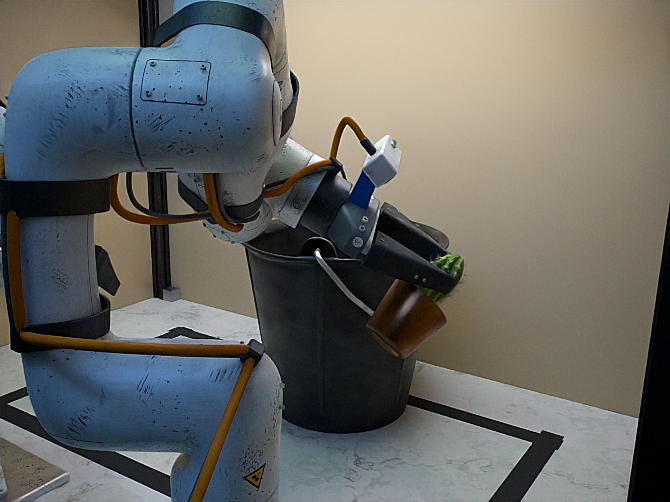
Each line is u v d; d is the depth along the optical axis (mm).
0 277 786
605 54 908
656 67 877
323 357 873
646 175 909
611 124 921
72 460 843
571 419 972
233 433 435
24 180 398
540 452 881
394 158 636
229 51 400
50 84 390
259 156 414
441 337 1137
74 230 428
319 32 1154
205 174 523
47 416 434
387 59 1092
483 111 1019
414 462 852
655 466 203
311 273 829
